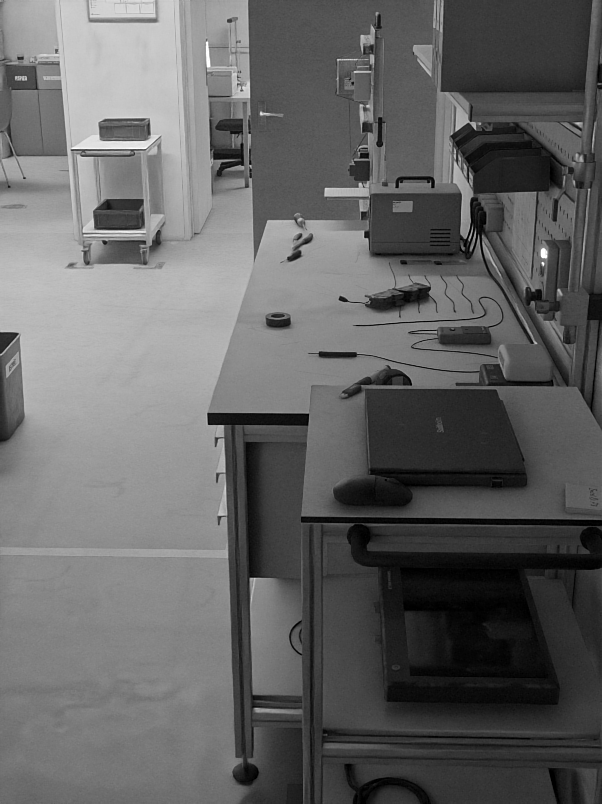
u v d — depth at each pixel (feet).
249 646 7.713
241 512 7.322
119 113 23.714
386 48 18.328
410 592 6.357
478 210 10.416
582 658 6.054
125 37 23.133
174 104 23.599
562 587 6.755
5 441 14.098
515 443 5.465
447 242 10.828
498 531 4.954
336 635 6.283
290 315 8.802
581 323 6.600
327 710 5.643
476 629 5.993
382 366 7.828
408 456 5.325
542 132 8.186
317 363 7.899
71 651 9.701
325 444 5.715
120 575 10.924
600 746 5.436
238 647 7.715
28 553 11.353
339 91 14.368
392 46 18.311
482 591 6.361
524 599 6.277
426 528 4.962
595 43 6.062
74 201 24.457
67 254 23.561
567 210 7.254
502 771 7.234
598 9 5.998
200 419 14.748
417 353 8.091
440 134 18.937
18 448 13.886
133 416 14.866
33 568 11.067
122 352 17.398
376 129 12.423
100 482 12.935
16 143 36.406
